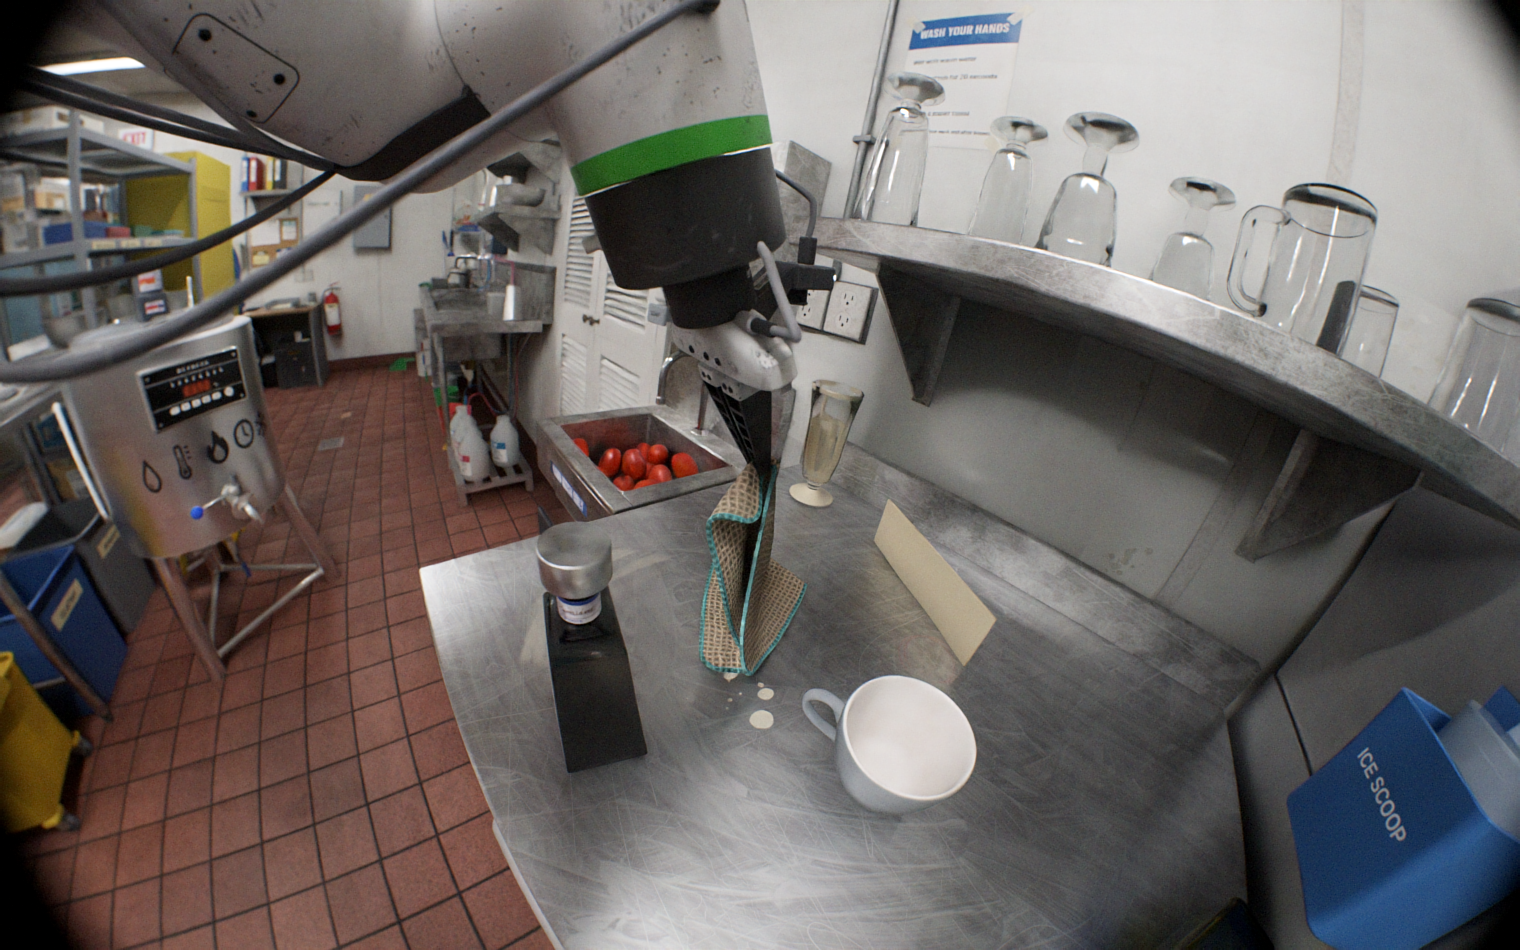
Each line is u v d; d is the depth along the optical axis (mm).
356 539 1334
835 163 637
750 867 200
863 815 243
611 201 154
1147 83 294
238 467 652
